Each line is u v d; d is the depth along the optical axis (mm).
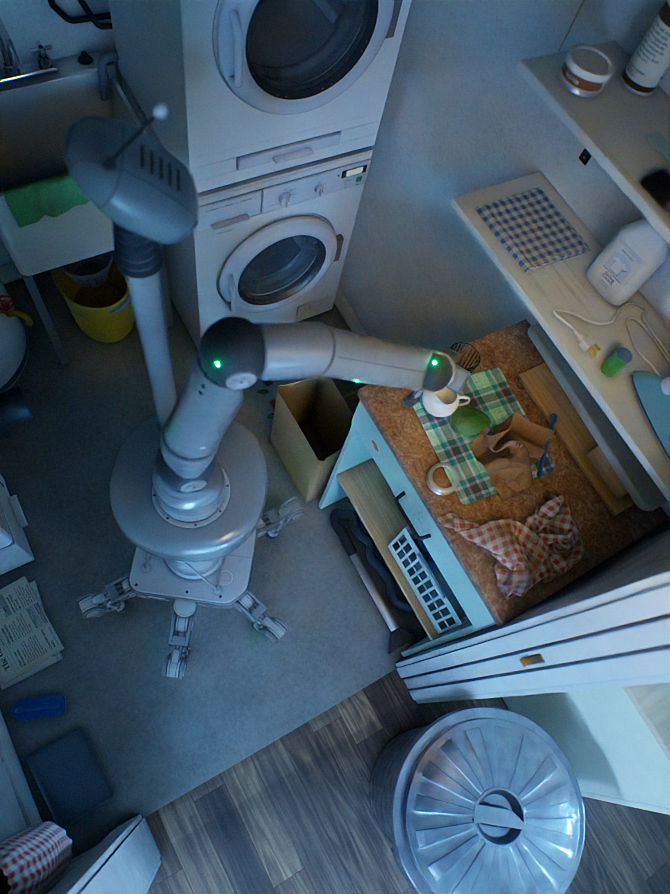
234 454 1449
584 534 1447
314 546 2254
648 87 1058
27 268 1861
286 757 1963
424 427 1486
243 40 1311
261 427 2405
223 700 1999
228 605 1873
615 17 1113
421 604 1865
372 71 1622
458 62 1503
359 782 1968
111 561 2114
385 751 1942
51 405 2298
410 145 1807
